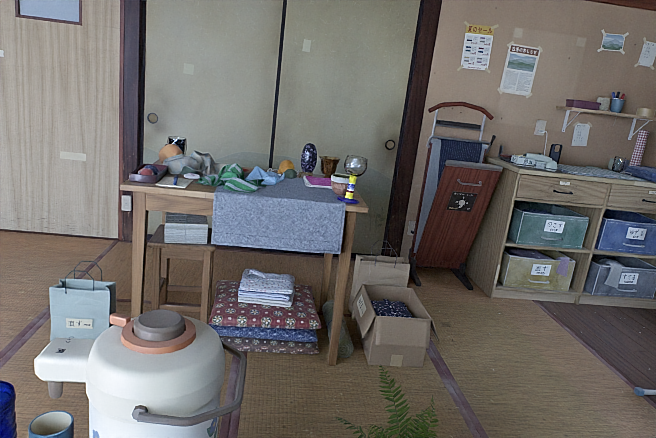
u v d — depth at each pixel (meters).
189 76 3.024
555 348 2.459
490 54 3.104
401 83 3.115
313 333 2.107
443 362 2.196
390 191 3.300
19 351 1.903
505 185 2.926
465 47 3.078
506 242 2.923
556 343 2.514
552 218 2.896
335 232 1.859
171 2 2.904
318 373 2.001
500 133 3.248
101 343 0.661
